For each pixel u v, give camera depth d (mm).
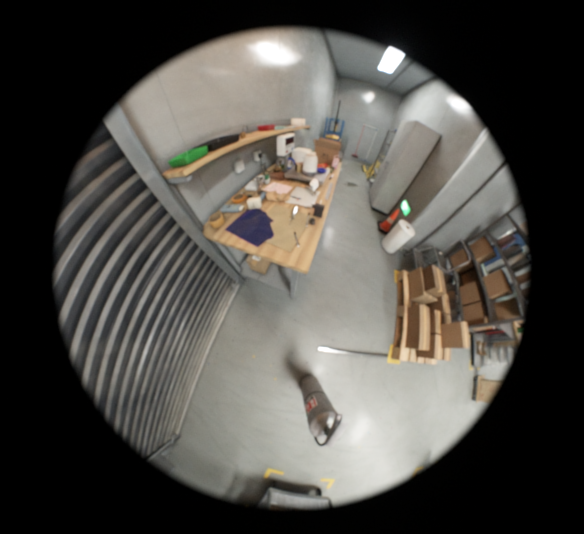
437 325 787
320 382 943
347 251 1639
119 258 237
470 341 874
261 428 685
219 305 1100
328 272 1487
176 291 574
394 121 1731
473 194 498
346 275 1475
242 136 444
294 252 592
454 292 1018
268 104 580
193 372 805
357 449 510
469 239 826
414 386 792
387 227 1777
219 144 341
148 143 191
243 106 440
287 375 977
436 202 894
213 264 869
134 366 283
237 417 723
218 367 961
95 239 137
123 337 258
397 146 1135
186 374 712
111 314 211
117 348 216
